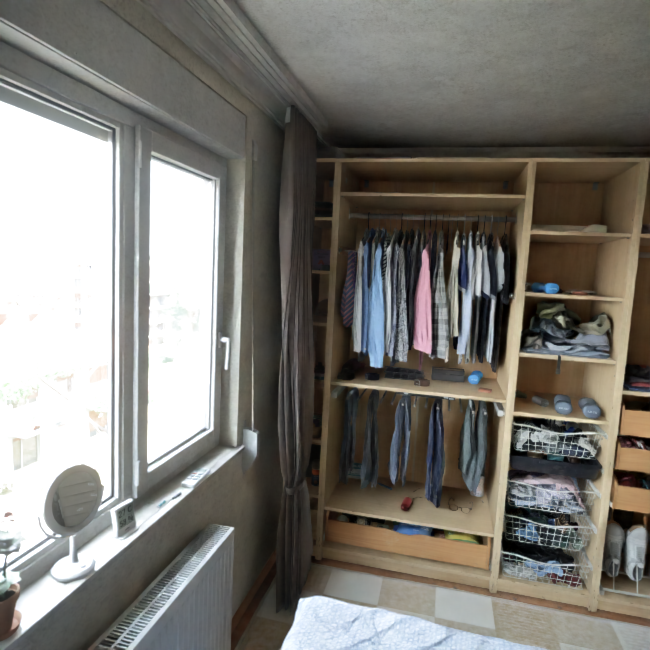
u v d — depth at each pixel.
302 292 2.453
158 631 1.437
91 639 1.363
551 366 3.105
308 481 3.144
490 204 2.816
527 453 2.869
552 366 3.104
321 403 3.482
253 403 2.314
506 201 2.675
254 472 2.519
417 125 2.654
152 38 1.429
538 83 2.003
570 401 2.760
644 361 2.980
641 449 2.532
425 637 1.505
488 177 2.949
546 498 2.713
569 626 2.514
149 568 1.624
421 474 3.364
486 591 2.768
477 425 2.859
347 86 2.141
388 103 2.331
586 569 2.673
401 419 2.926
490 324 2.740
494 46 1.701
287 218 2.321
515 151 3.007
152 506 1.674
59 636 1.241
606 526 2.705
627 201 2.533
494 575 2.747
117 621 1.410
